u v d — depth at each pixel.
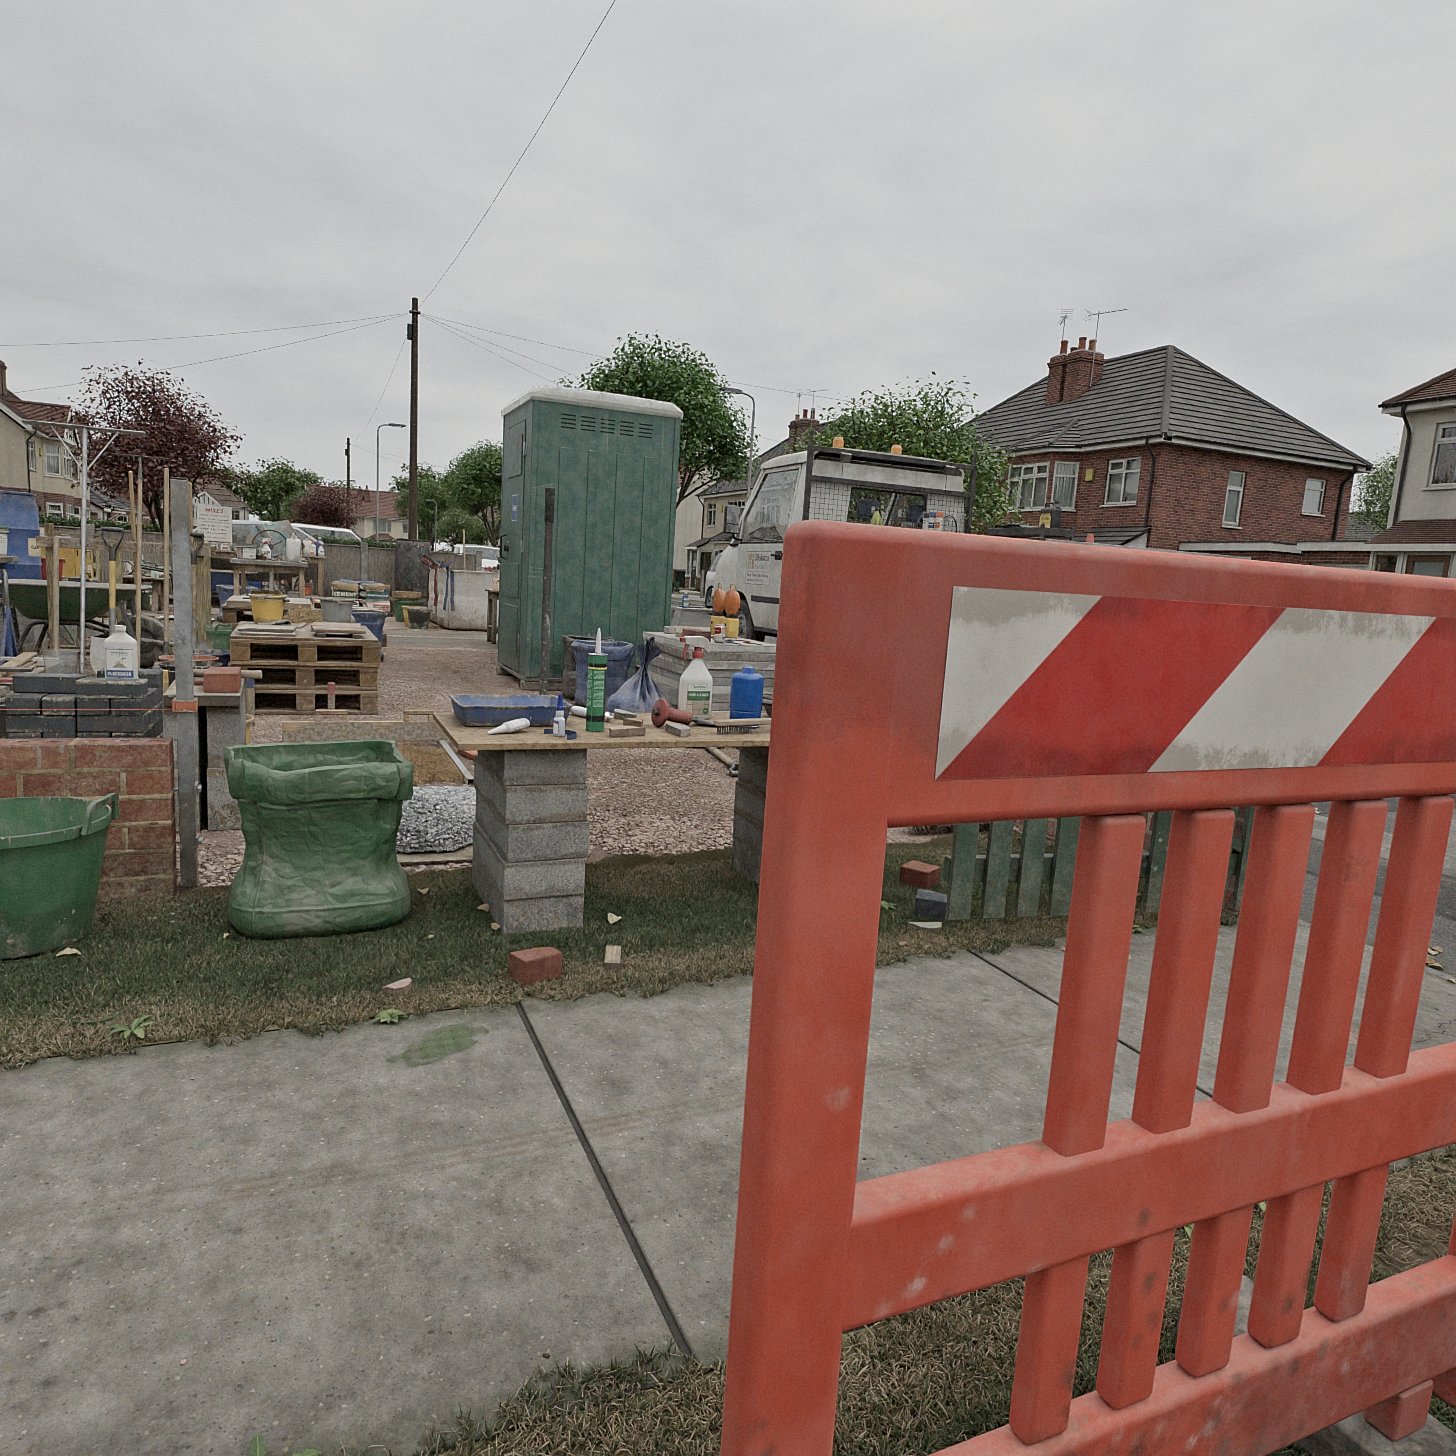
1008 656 0.671
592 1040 2.022
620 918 2.711
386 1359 1.193
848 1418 1.136
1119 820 0.752
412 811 3.208
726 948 2.529
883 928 2.762
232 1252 1.356
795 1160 0.665
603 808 3.990
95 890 2.388
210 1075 1.802
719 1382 1.184
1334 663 0.814
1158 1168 0.830
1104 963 0.770
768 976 0.647
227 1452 1.059
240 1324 1.233
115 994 2.068
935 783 0.664
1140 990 2.463
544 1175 1.569
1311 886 3.495
